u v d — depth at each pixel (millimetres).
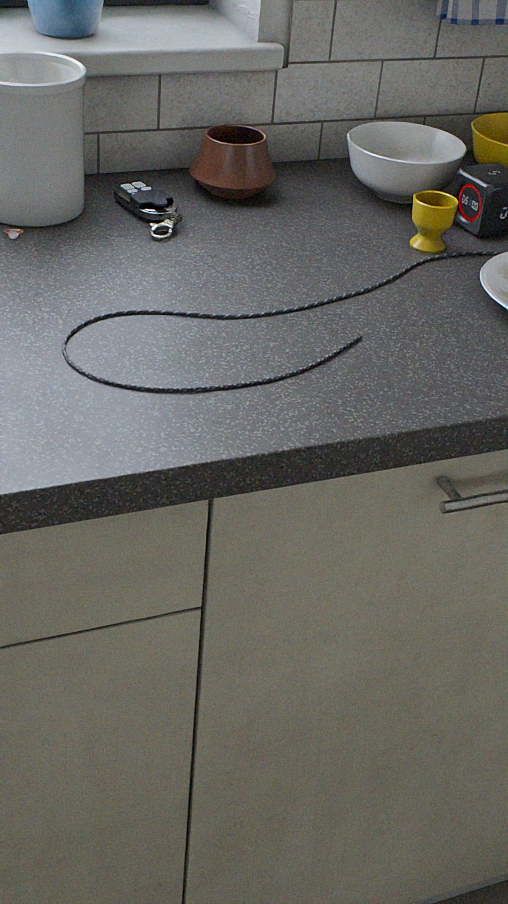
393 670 1188
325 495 1010
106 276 1159
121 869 1209
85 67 1297
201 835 1228
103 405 959
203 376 1010
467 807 1396
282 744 1190
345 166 1475
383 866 1401
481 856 1477
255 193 1350
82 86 1204
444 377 1042
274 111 1426
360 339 1090
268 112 1424
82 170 1256
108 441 915
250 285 1168
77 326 1061
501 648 1236
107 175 1386
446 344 1095
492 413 996
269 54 1368
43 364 1006
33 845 1134
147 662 1047
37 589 950
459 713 1276
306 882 1358
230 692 1113
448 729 1286
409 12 1418
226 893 1308
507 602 1194
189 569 1000
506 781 1395
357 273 1211
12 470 873
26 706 1022
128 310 1095
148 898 1257
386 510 1050
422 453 983
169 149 1403
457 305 1166
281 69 1398
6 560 921
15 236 1213
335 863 1357
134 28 1384
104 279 1153
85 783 1110
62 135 1200
